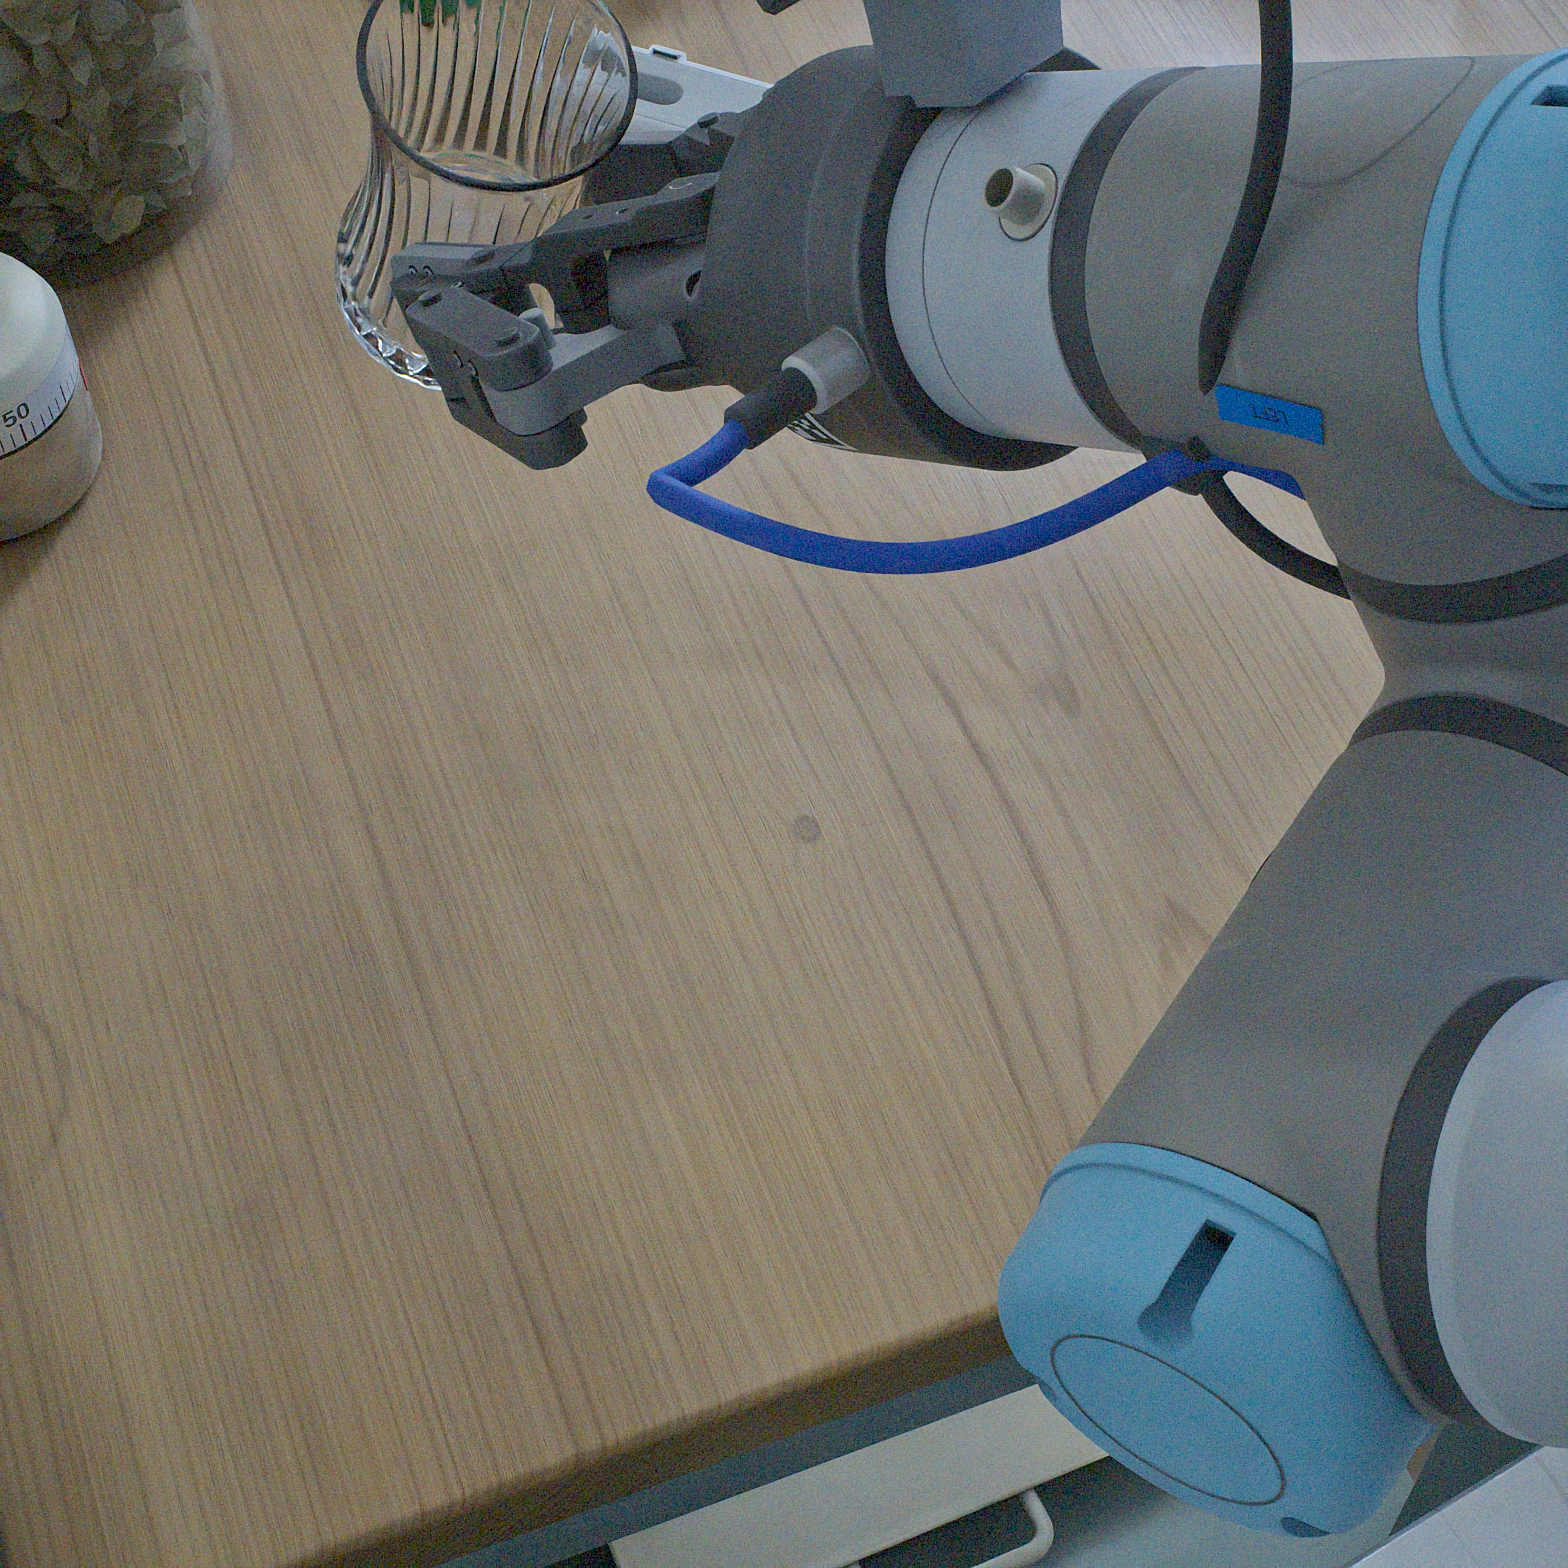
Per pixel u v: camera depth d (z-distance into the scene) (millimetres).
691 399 778
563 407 506
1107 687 721
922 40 445
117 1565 592
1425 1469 1193
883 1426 768
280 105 847
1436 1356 356
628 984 672
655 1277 629
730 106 802
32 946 679
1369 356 381
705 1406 612
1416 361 374
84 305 800
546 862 692
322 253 811
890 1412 760
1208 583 740
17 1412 612
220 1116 653
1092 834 696
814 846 694
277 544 750
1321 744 711
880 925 681
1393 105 384
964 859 692
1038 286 430
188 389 782
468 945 679
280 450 769
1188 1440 382
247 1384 615
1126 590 739
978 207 441
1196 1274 371
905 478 762
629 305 506
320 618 736
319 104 847
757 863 691
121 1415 611
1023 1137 648
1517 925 391
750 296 481
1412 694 426
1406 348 375
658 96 815
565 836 696
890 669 725
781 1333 621
